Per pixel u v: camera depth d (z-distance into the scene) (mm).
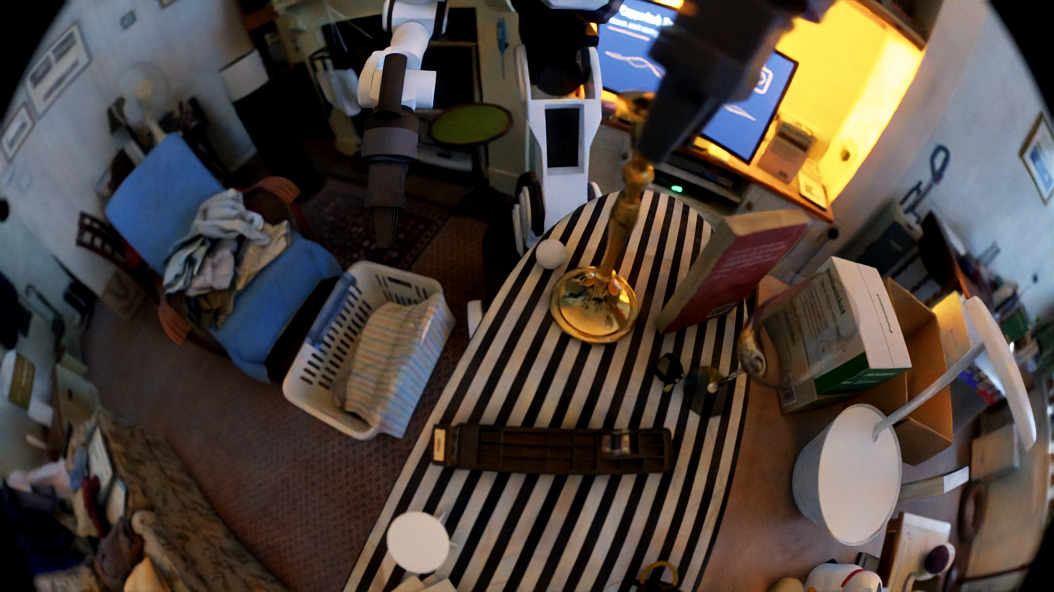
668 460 325
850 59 641
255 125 1177
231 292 894
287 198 865
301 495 957
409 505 321
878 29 440
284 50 1428
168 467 809
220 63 1315
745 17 95
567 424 367
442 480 336
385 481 1009
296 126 1974
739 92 130
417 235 1513
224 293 853
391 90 368
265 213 1664
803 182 996
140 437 764
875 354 261
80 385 802
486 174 1595
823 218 942
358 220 1575
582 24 468
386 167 421
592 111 601
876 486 252
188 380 1134
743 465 386
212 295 839
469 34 1007
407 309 1156
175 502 679
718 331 424
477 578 285
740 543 333
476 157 1251
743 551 327
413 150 445
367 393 1053
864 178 788
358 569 280
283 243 1007
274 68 1622
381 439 1079
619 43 935
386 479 1013
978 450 692
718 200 1302
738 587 302
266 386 1151
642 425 366
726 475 331
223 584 535
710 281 311
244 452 1008
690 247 493
